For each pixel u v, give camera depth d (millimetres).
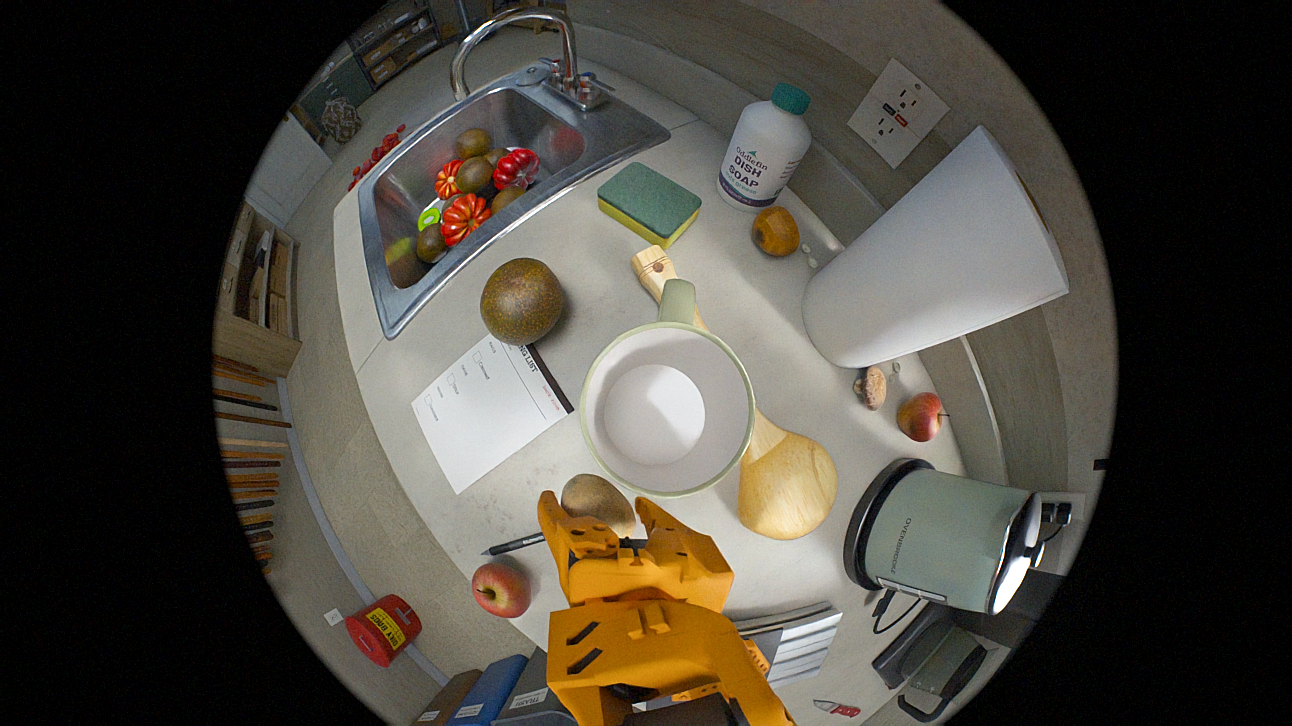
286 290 906
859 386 309
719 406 247
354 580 740
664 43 289
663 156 351
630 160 346
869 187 269
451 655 814
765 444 279
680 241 329
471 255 301
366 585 805
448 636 851
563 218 322
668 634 70
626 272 317
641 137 353
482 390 278
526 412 279
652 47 297
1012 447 220
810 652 225
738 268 330
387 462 1010
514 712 407
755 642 216
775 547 282
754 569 275
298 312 1020
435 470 260
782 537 259
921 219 139
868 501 281
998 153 58
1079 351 84
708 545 128
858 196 278
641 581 98
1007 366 203
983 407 253
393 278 298
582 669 60
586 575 94
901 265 170
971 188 87
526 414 279
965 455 315
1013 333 179
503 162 418
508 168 424
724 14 189
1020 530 89
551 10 178
